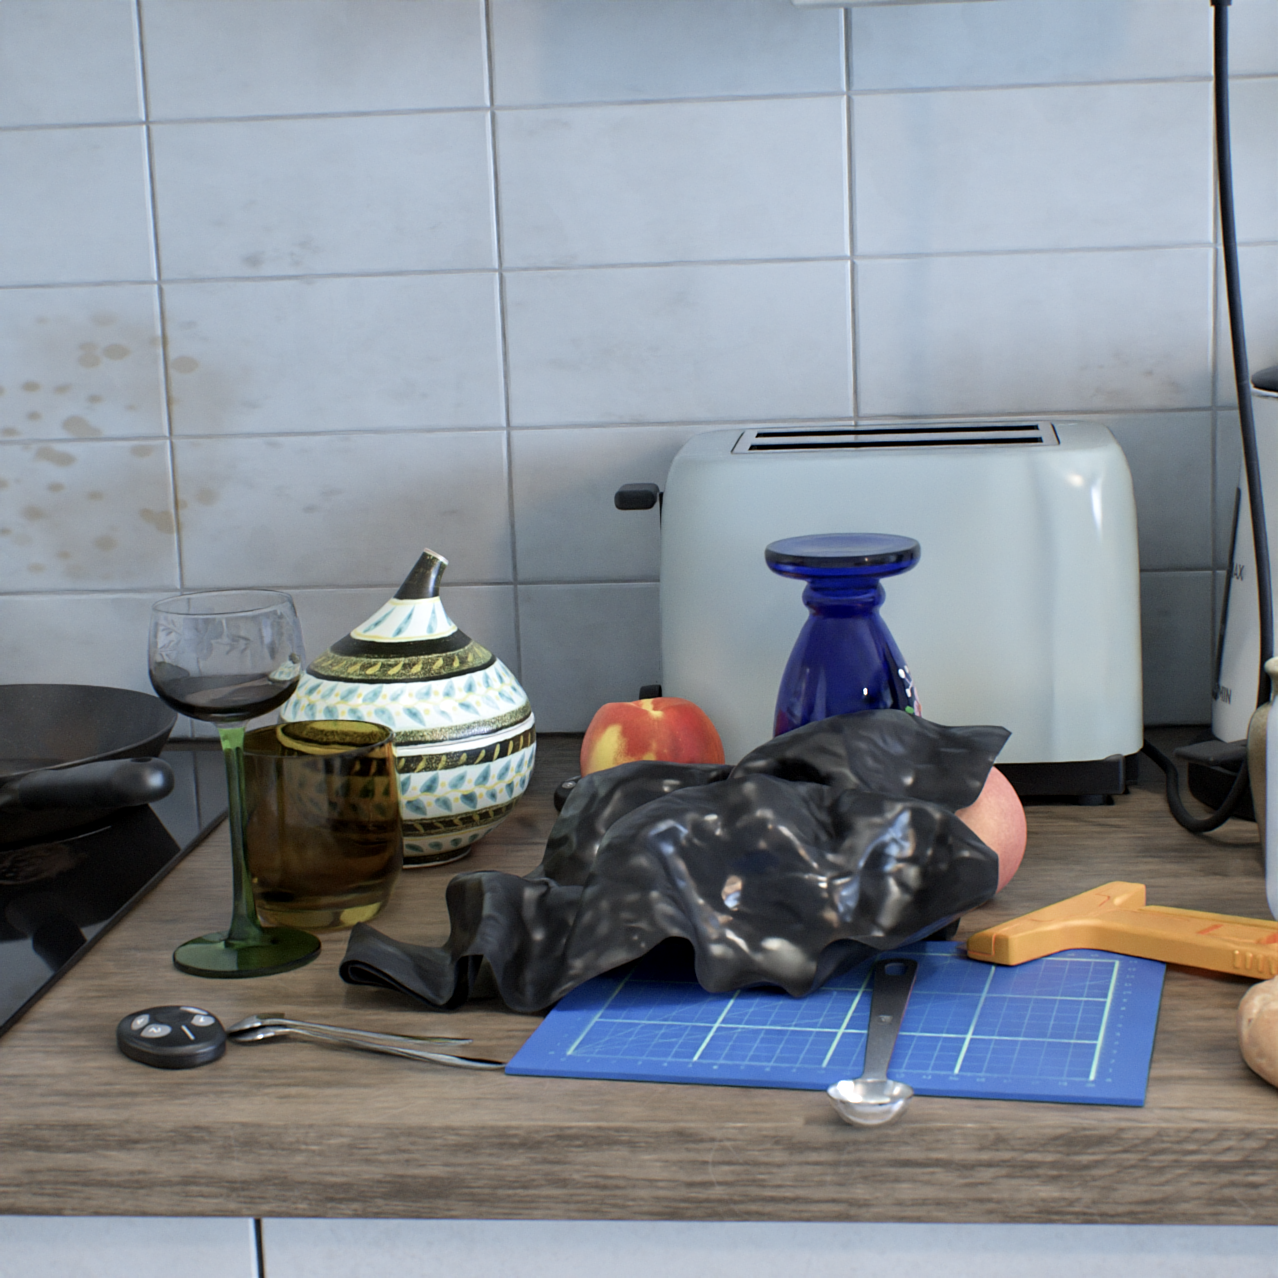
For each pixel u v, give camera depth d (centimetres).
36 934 119.4
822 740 117.9
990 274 148.1
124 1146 97.6
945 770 117.7
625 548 153.6
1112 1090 95.6
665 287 150.3
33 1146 98.0
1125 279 147.4
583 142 149.2
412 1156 96.4
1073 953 111.3
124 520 156.6
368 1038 105.4
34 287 154.6
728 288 149.9
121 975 114.7
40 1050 105.5
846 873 109.2
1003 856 117.6
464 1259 101.3
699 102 148.1
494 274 151.3
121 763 117.6
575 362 151.7
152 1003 110.8
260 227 152.2
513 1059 101.3
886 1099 94.9
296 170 151.4
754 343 150.4
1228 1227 97.6
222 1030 104.3
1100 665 134.3
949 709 134.9
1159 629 151.0
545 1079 100.0
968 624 134.0
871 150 147.5
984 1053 99.9
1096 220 146.9
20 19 151.4
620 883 107.5
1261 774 120.8
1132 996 105.6
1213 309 147.3
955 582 133.7
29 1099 100.1
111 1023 108.4
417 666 126.6
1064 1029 102.1
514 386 152.4
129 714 150.0
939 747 119.5
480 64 149.0
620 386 151.7
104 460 156.0
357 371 153.3
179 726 158.8
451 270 151.7
